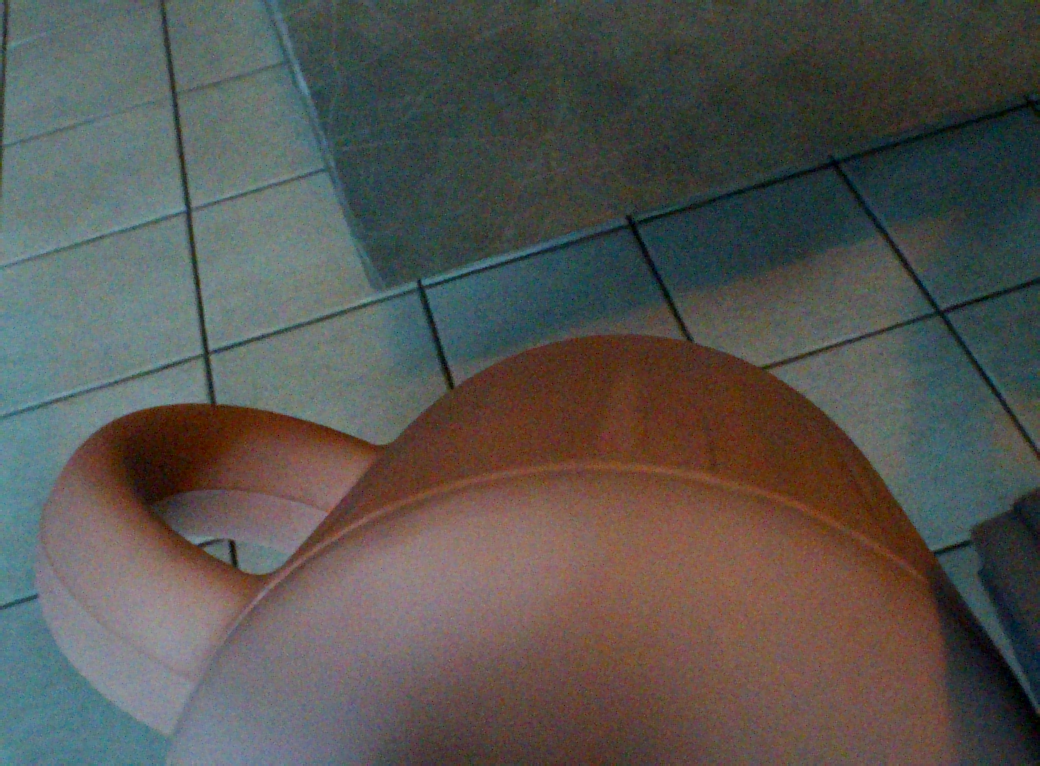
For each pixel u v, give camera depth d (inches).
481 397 4.77
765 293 30.29
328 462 5.68
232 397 30.65
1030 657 2.60
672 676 3.07
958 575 24.68
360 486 4.30
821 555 3.22
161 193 36.25
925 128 33.27
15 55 42.42
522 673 3.03
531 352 5.57
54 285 34.35
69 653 4.22
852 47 21.70
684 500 3.26
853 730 3.14
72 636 4.16
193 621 3.95
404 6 18.54
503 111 20.62
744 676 3.11
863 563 3.25
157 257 34.46
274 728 3.35
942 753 3.17
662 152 22.36
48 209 36.57
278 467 5.60
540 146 21.44
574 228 23.23
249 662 3.42
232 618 3.92
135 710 4.09
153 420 5.02
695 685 3.07
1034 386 27.34
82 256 34.97
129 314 33.13
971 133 32.89
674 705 3.03
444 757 2.85
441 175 21.31
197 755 3.48
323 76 19.09
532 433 3.81
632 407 4.09
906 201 31.61
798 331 29.36
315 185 35.44
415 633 3.20
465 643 3.13
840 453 4.53
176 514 5.33
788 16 20.76
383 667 3.20
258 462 5.54
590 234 32.54
